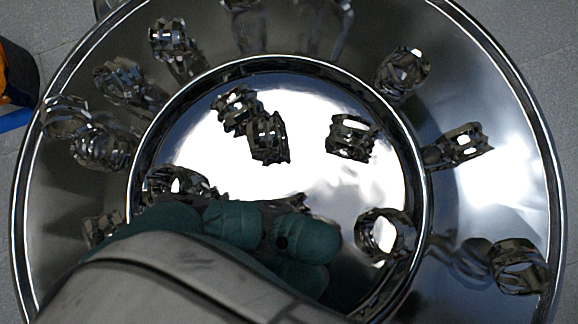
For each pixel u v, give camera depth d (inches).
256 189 6.75
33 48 10.21
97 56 7.54
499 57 6.94
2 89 8.65
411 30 7.23
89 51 7.58
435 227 6.42
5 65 8.91
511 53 9.41
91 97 7.37
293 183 6.73
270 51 7.12
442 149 6.18
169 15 7.59
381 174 6.51
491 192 6.61
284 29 7.35
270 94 6.88
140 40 7.53
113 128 7.20
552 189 6.51
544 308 6.16
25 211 7.07
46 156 7.23
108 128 6.62
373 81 6.92
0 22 10.43
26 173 7.15
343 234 6.46
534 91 9.21
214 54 7.27
